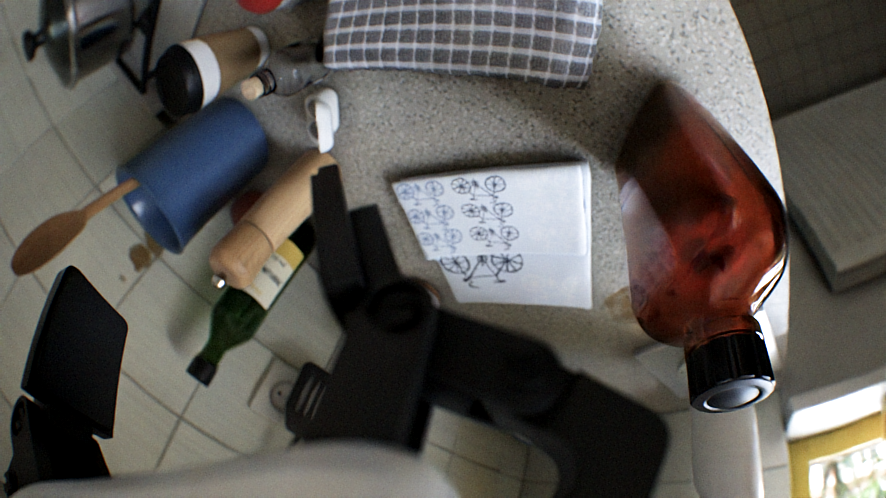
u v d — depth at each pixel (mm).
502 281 385
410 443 54
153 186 188
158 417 241
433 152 289
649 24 167
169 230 265
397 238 388
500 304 435
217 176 255
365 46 158
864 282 395
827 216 462
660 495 478
